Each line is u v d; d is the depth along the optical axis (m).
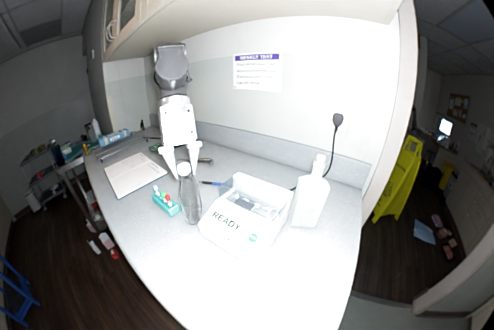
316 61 0.425
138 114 1.100
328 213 0.405
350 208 0.412
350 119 0.441
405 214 1.318
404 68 0.254
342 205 0.427
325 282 0.240
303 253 0.307
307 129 0.548
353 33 0.310
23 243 0.630
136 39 0.496
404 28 0.190
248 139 0.697
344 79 0.400
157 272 0.262
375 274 0.846
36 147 1.188
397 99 0.309
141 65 0.966
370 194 0.471
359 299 0.713
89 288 0.691
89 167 0.626
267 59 0.512
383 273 0.826
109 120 0.967
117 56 0.672
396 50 0.251
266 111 0.613
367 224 1.328
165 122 0.295
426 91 2.072
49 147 1.297
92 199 1.250
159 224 0.377
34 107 1.004
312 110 0.508
